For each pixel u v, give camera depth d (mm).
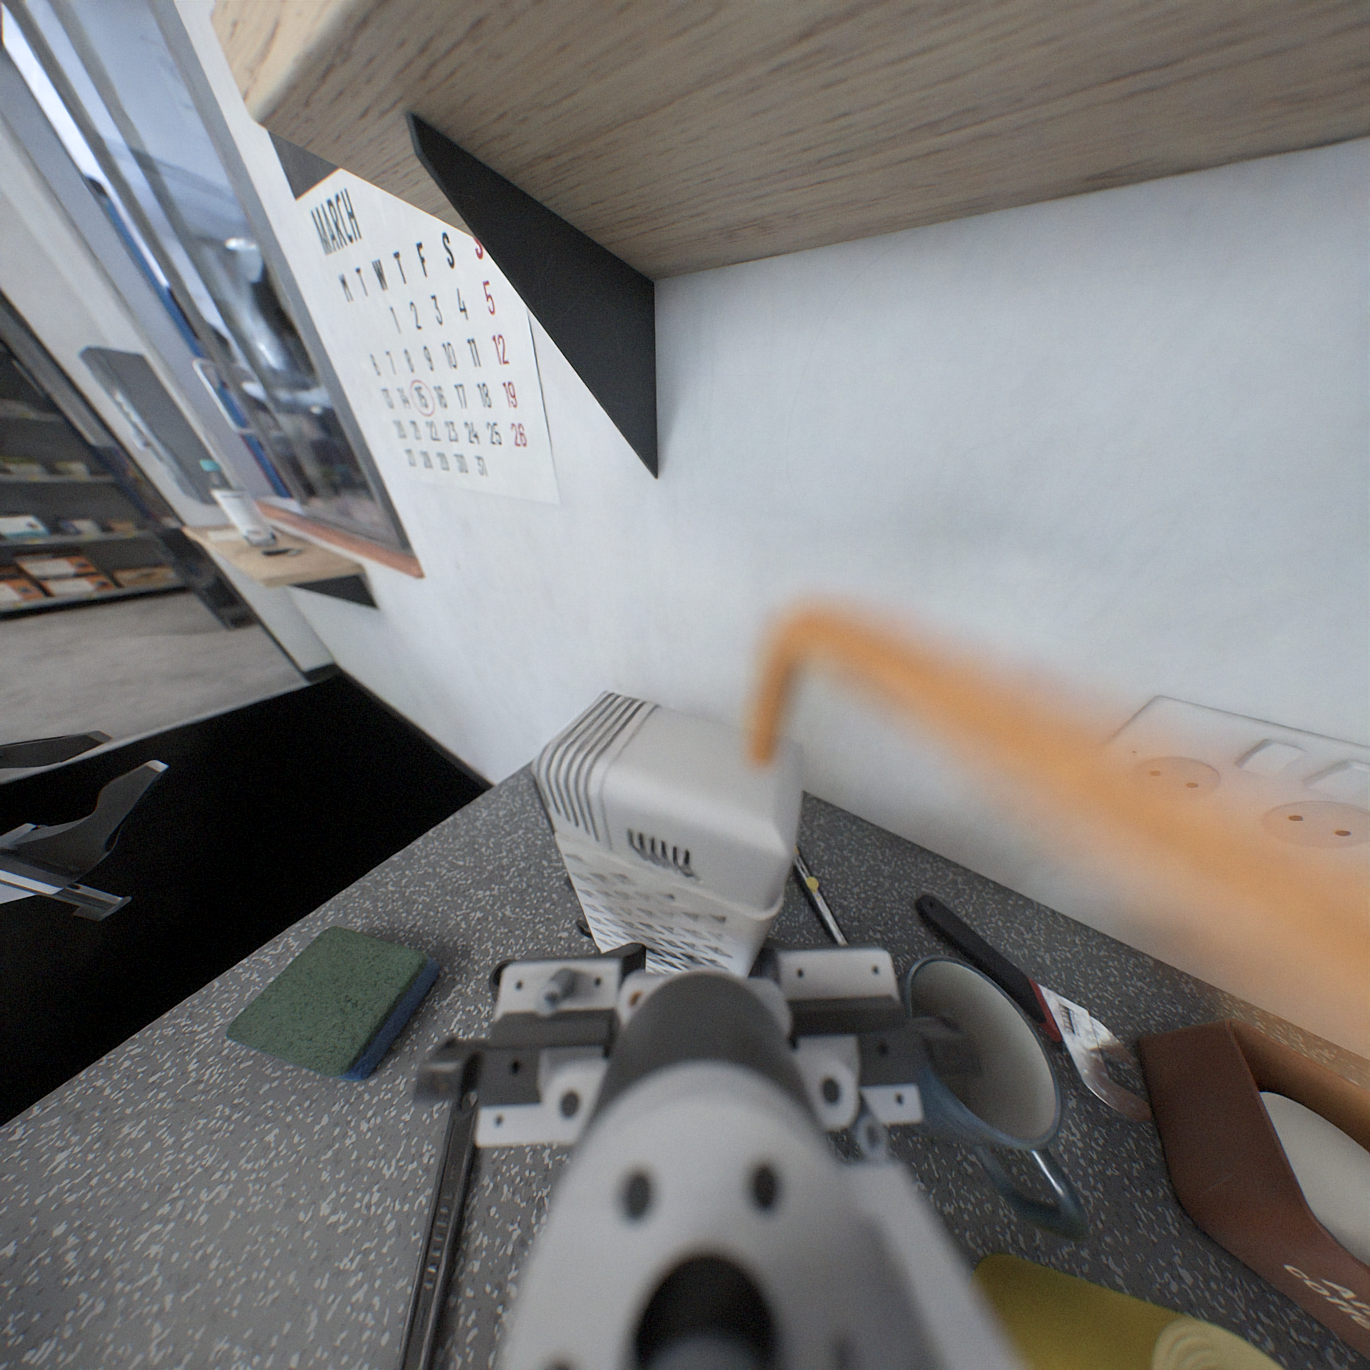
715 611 380
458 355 396
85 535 2462
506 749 1054
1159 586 201
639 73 120
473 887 319
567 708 693
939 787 339
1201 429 169
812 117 131
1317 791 201
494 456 446
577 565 465
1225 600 190
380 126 148
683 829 107
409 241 357
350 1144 199
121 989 869
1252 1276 182
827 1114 88
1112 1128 222
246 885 1085
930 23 101
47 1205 178
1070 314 173
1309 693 191
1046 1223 164
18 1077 744
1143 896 287
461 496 532
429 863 334
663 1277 52
